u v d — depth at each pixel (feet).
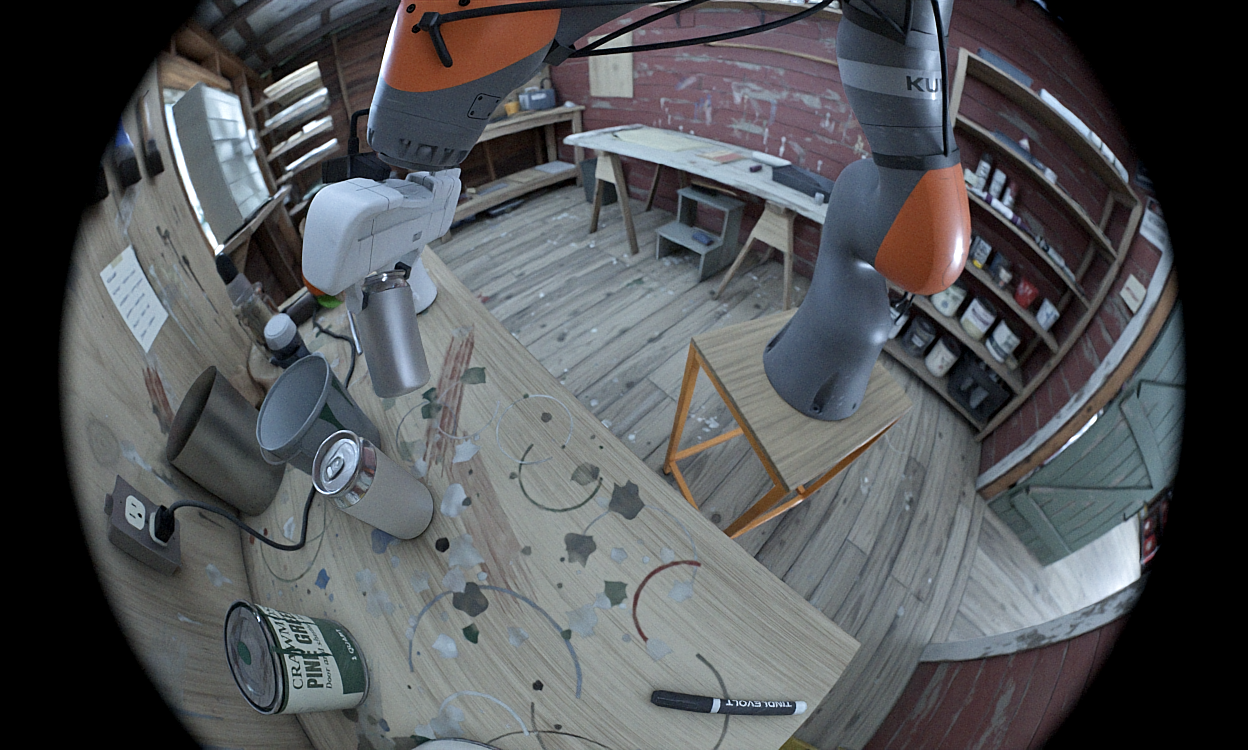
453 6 0.307
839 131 4.197
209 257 1.033
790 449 1.679
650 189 8.165
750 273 6.827
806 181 4.290
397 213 0.700
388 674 0.559
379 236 0.663
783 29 3.372
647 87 6.461
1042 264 2.087
